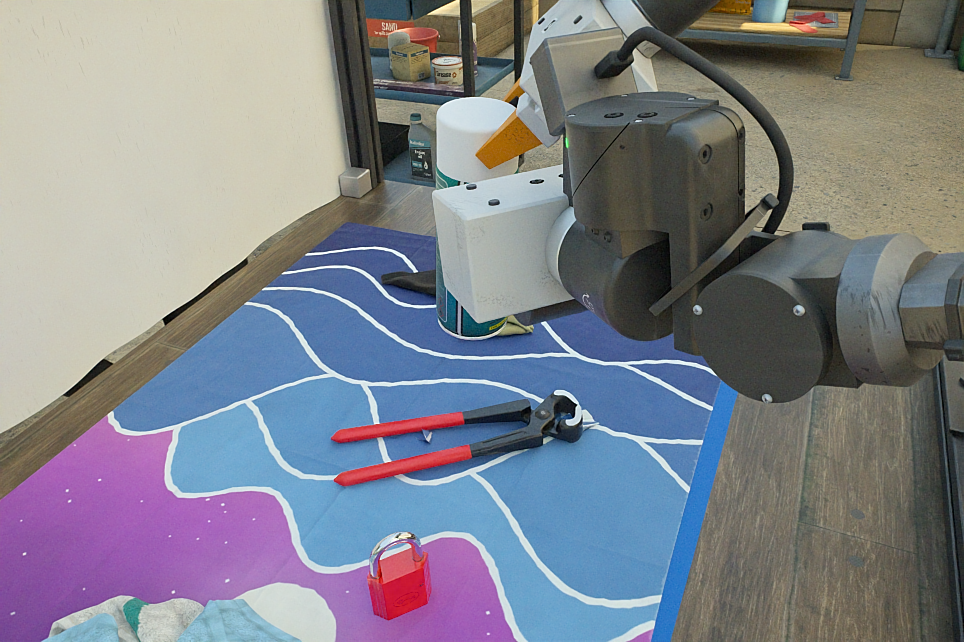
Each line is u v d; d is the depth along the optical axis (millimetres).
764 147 3362
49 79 772
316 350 900
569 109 357
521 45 2697
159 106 896
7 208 747
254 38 1029
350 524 679
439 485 714
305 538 668
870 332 260
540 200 394
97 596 625
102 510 703
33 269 786
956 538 624
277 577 634
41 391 824
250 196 1088
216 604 586
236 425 794
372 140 1262
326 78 1174
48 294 809
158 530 681
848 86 4019
